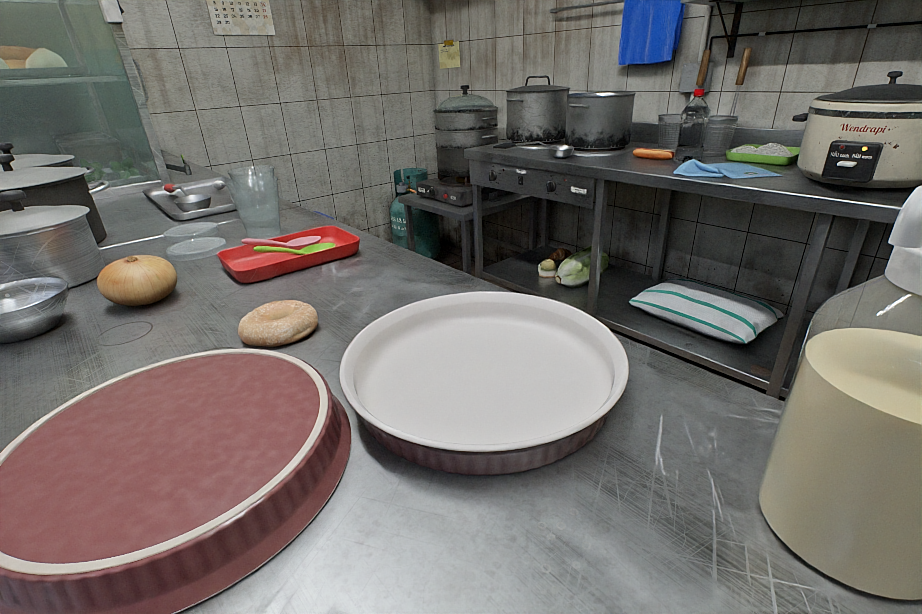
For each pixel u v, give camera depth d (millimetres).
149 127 1274
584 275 2113
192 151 2254
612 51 2058
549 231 2657
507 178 2000
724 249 1970
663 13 1799
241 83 2297
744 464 351
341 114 2660
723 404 412
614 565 286
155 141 1293
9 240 646
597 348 466
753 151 1602
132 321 605
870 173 1141
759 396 420
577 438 356
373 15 2601
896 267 230
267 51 2325
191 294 672
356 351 455
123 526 283
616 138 1812
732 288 1997
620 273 2278
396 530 314
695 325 1723
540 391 427
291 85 2444
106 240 921
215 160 2329
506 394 425
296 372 421
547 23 2251
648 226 2194
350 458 374
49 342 565
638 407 414
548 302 521
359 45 2604
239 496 300
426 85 2947
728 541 296
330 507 333
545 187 1862
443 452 339
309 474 327
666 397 424
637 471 350
